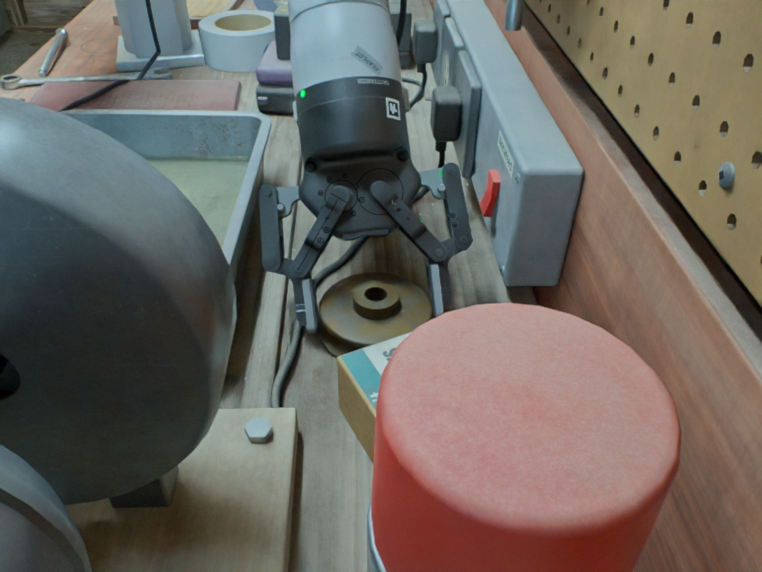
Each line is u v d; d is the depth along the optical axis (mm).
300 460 383
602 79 368
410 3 1141
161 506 333
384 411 132
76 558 190
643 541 127
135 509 334
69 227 211
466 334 148
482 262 541
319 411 413
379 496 142
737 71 239
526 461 121
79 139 233
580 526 112
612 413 130
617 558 122
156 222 235
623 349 145
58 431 272
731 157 244
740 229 239
